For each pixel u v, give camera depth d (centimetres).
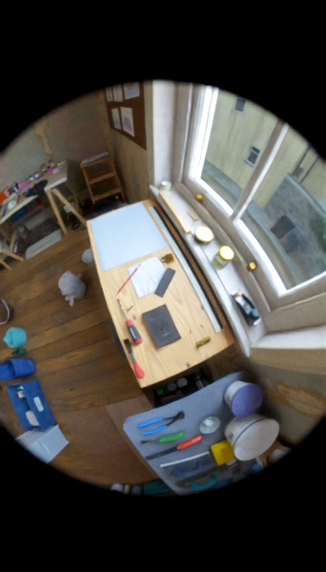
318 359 17.9
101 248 68.0
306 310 28.9
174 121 37.7
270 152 20.3
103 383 113.9
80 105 56.5
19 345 112.9
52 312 134.0
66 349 122.5
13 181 92.6
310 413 17.7
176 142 48.3
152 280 62.9
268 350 37.3
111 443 90.4
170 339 53.6
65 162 108.2
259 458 26.4
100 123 90.3
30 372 102.0
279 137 14.9
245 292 54.5
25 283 144.5
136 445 39.4
